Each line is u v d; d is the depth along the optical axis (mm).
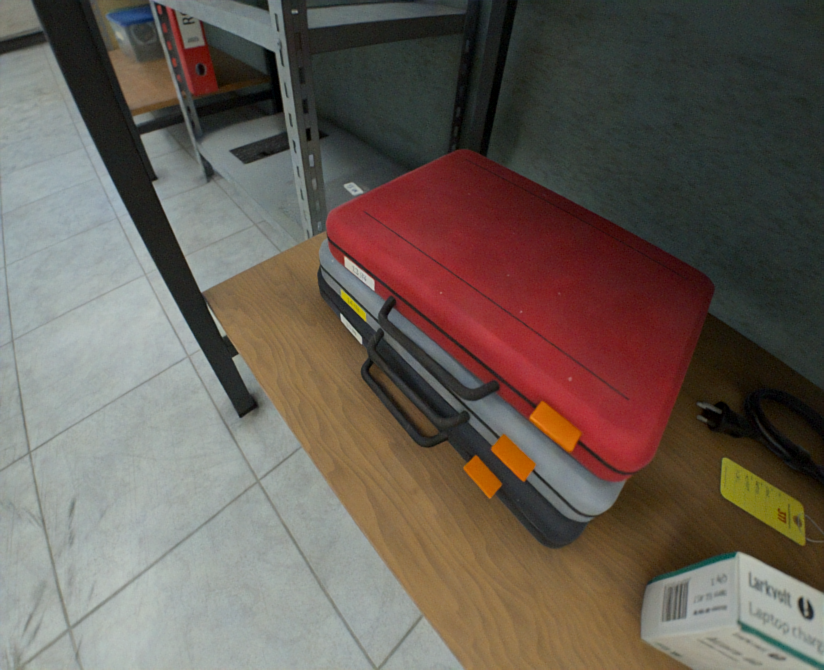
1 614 389
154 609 425
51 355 647
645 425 218
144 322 717
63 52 226
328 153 980
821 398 414
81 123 1333
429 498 315
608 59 516
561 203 382
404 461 335
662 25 447
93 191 1016
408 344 280
